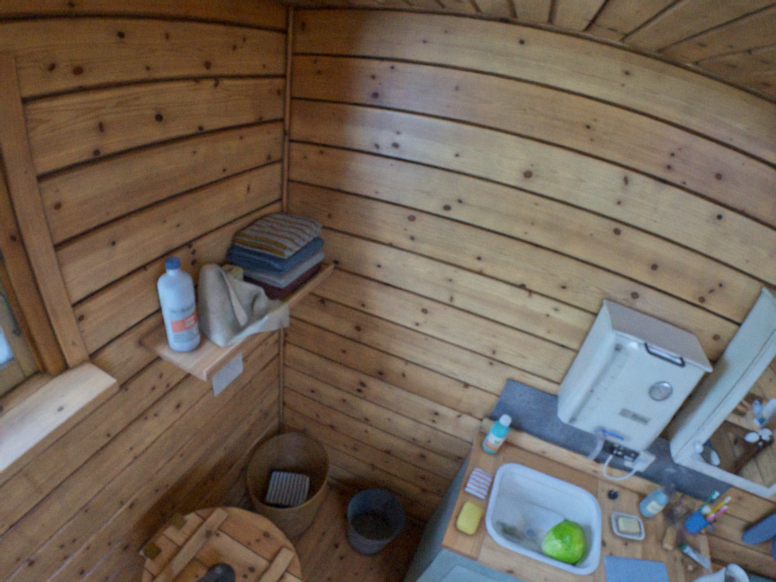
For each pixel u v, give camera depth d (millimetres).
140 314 935
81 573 981
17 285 617
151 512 1239
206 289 927
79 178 657
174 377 1140
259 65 964
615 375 851
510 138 877
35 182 570
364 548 1694
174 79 769
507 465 1234
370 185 1153
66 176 631
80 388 734
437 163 1014
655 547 924
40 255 630
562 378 1121
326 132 1131
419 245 1172
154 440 1157
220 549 1017
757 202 587
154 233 886
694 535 929
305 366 1719
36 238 611
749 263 655
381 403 1596
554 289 1009
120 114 677
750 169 568
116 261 813
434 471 1640
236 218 1174
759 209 590
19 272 613
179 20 694
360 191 1180
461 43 811
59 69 527
